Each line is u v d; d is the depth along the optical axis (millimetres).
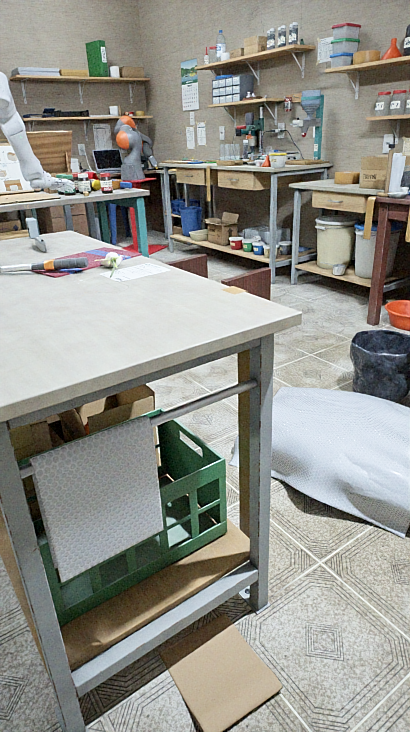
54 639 848
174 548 1138
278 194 4308
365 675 1069
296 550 1394
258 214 4597
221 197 4990
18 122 2073
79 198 2733
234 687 1042
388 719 988
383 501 1418
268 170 3452
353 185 3218
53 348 773
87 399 723
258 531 1102
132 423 803
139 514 863
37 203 2612
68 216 3978
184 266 3061
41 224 5240
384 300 3359
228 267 4344
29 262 1327
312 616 1204
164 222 5556
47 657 853
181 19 4734
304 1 3547
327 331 2887
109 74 5223
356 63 3129
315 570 1329
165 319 875
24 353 760
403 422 1594
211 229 4414
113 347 768
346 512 1524
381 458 1466
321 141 3704
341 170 3689
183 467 1337
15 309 960
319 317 3106
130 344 776
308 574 1318
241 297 974
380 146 3369
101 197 2803
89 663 963
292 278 3756
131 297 1002
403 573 1308
